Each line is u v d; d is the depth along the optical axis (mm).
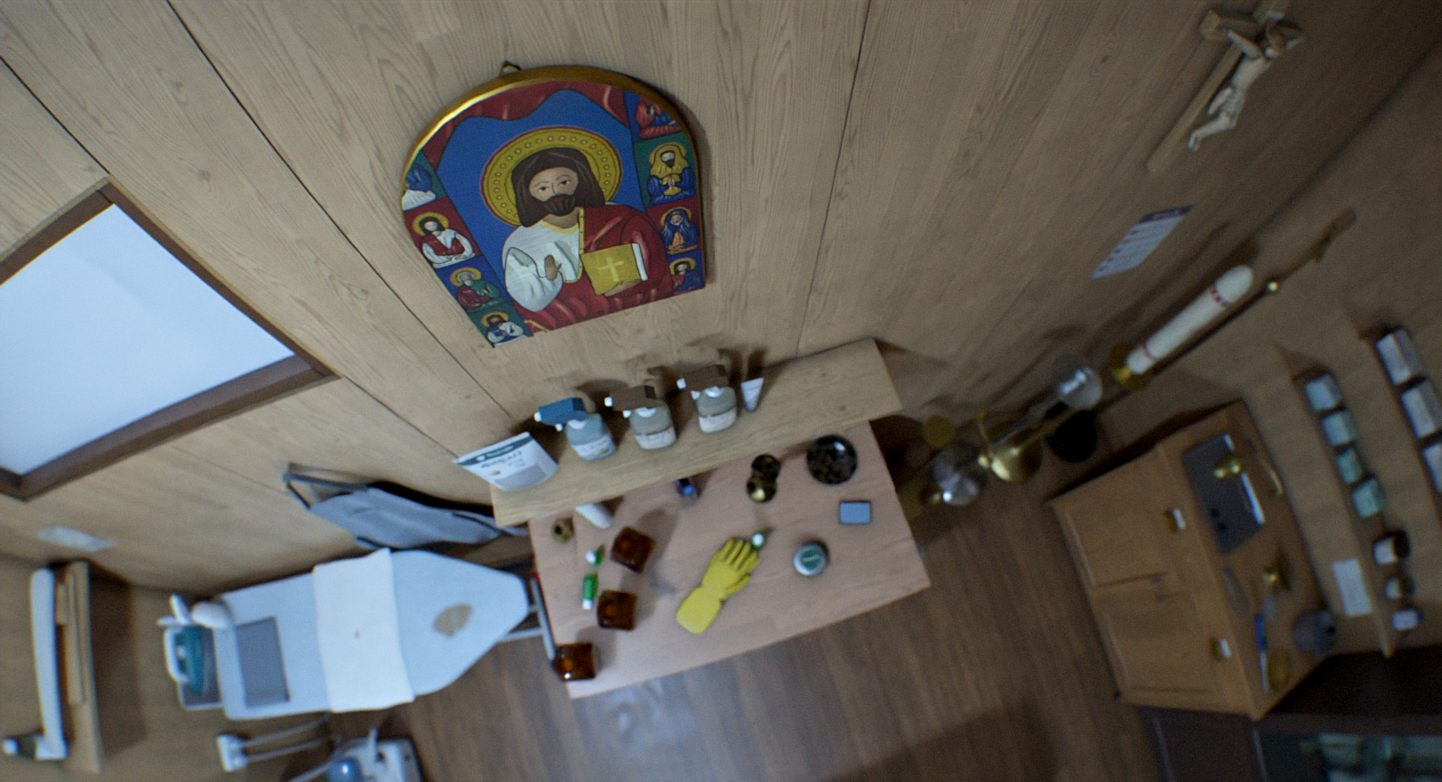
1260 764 1369
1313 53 710
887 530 1631
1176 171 1017
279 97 392
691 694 2197
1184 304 1964
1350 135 1059
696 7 480
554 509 1170
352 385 836
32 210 313
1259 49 622
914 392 1876
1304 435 1506
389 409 944
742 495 1664
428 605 1483
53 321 471
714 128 632
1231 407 1743
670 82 554
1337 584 1396
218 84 348
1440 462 909
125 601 1214
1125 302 1752
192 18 287
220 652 1362
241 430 817
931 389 1911
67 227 363
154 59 293
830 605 1550
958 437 1763
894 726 2152
